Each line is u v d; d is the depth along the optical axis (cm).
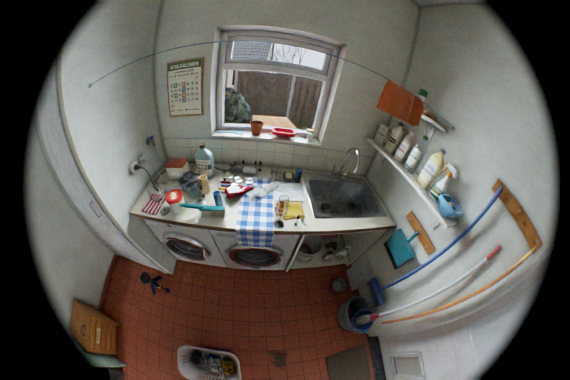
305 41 75.9
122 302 55.6
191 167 109.8
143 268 98.0
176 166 88.0
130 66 35.3
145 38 32.9
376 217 102.8
